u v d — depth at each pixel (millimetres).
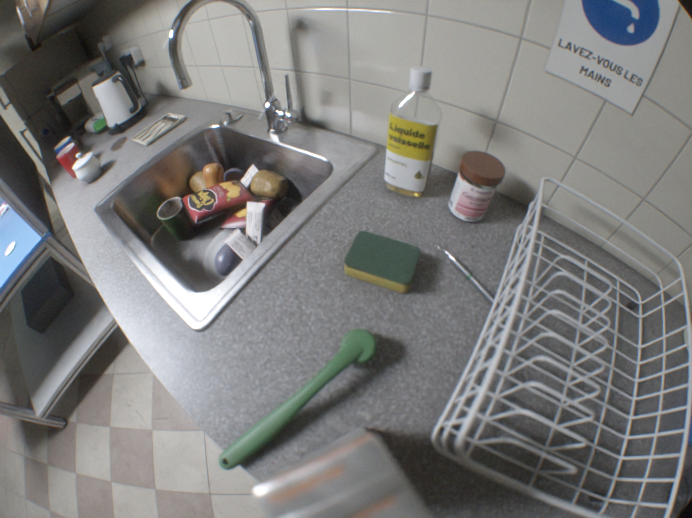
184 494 839
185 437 996
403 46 383
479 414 260
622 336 280
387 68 433
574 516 175
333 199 489
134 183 589
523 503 204
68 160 597
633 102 213
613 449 211
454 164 509
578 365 291
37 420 767
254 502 845
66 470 796
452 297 370
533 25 240
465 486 231
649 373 256
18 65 700
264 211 627
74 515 651
